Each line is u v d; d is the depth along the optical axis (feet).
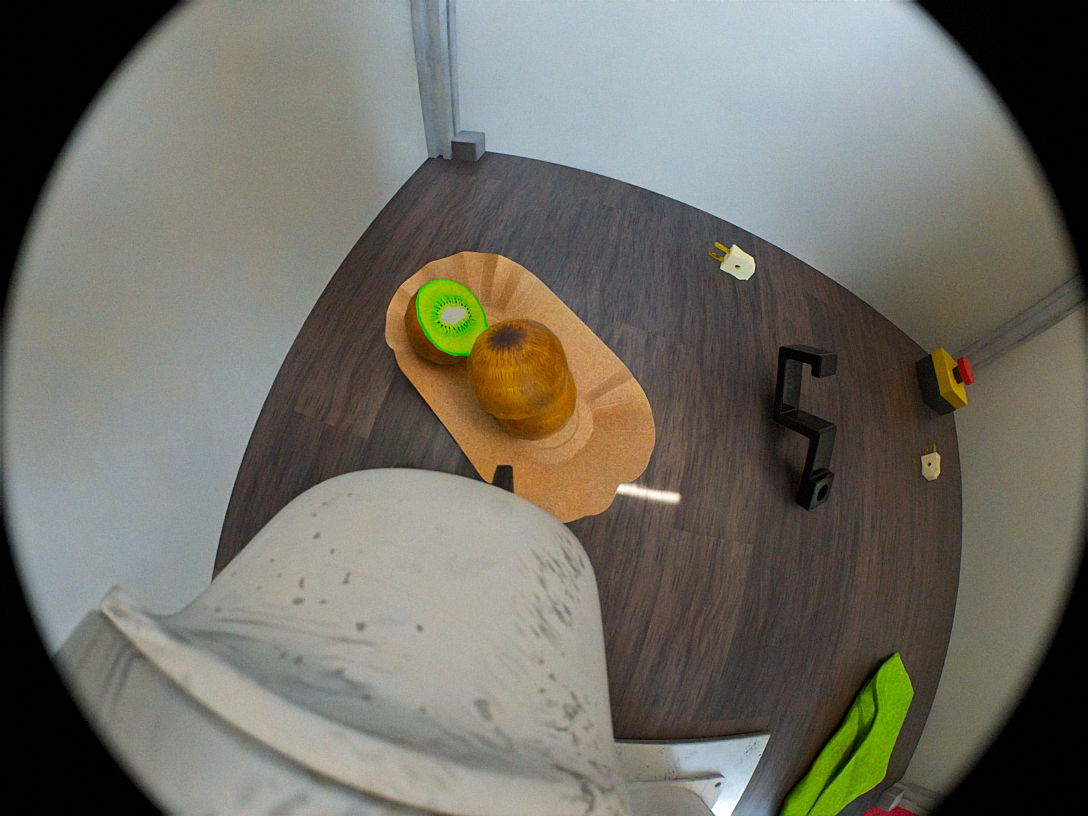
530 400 0.556
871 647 0.617
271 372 0.682
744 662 0.606
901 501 0.785
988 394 0.756
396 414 0.712
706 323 0.877
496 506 0.182
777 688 0.581
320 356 0.733
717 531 0.703
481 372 0.545
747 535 0.706
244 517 0.591
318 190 0.605
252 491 0.613
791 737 0.526
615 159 0.972
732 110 0.662
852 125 0.503
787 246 1.036
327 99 0.462
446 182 0.963
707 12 0.406
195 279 0.379
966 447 0.870
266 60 0.258
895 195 0.603
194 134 0.231
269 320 0.623
